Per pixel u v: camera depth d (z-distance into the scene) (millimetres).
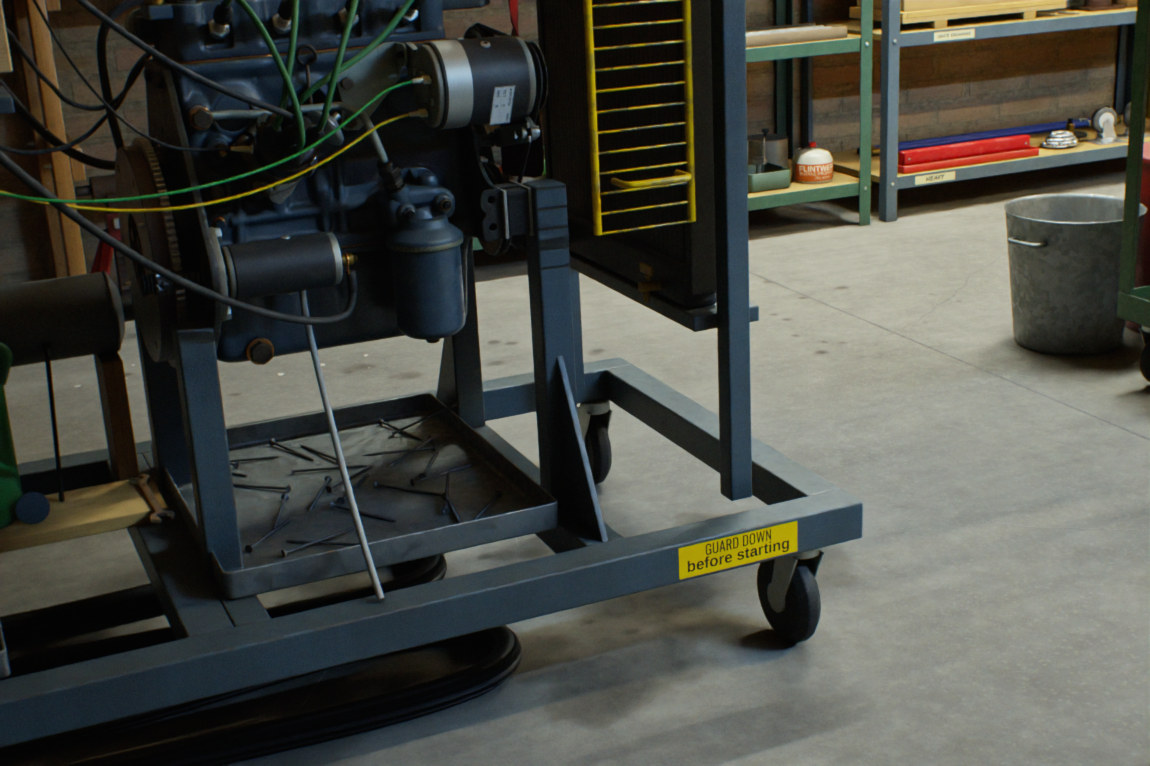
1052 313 3059
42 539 1898
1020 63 4839
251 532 1896
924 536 2307
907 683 1903
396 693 1856
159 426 2023
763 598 2037
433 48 1723
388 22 1818
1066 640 1989
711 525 1875
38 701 1554
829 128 4612
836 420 2792
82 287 1983
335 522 1915
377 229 1840
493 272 3909
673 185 1807
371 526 1899
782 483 2002
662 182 1751
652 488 2526
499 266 3965
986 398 2870
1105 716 1813
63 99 1646
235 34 1749
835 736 1796
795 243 4068
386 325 1893
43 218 3755
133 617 2160
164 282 1683
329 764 1784
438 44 1727
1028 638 1998
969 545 2271
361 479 2035
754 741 1793
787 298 3569
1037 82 4885
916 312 3419
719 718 1844
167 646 1636
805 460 2614
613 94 1999
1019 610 2072
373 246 1839
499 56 1737
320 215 1814
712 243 1882
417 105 1784
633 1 1901
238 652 1630
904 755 1752
